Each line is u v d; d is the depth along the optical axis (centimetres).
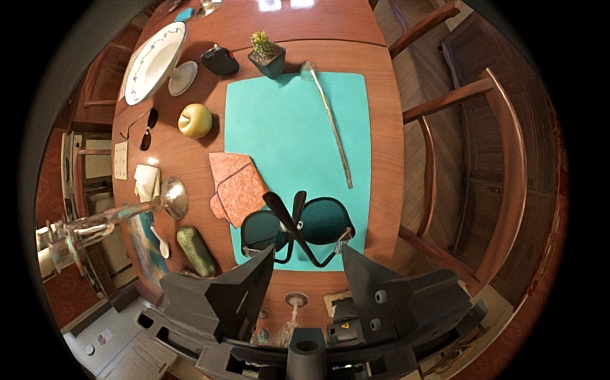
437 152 87.3
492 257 11.6
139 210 22.1
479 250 56.1
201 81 28.2
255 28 24.4
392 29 71.3
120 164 35.7
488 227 51.0
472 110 57.1
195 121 23.7
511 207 8.7
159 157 32.8
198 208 33.2
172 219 35.1
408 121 36.1
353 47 23.1
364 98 24.9
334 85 25.2
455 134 81.1
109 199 109.3
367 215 28.5
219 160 29.3
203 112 24.3
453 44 43.2
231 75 27.3
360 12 20.1
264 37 16.4
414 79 79.8
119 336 68.7
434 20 11.5
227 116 28.6
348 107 25.7
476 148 62.4
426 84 78.4
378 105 25.0
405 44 27.0
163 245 36.6
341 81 24.9
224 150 30.1
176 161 32.1
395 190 27.2
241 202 29.6
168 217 35.2
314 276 32.3
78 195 25.8
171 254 37.6
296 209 9.6
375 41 21.8
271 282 33.9
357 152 26.9
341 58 24.1
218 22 24.4
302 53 24.8
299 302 34.1
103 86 51.9
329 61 24.5
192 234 31.2
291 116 27.3
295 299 34.1
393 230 28.5
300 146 28.0
